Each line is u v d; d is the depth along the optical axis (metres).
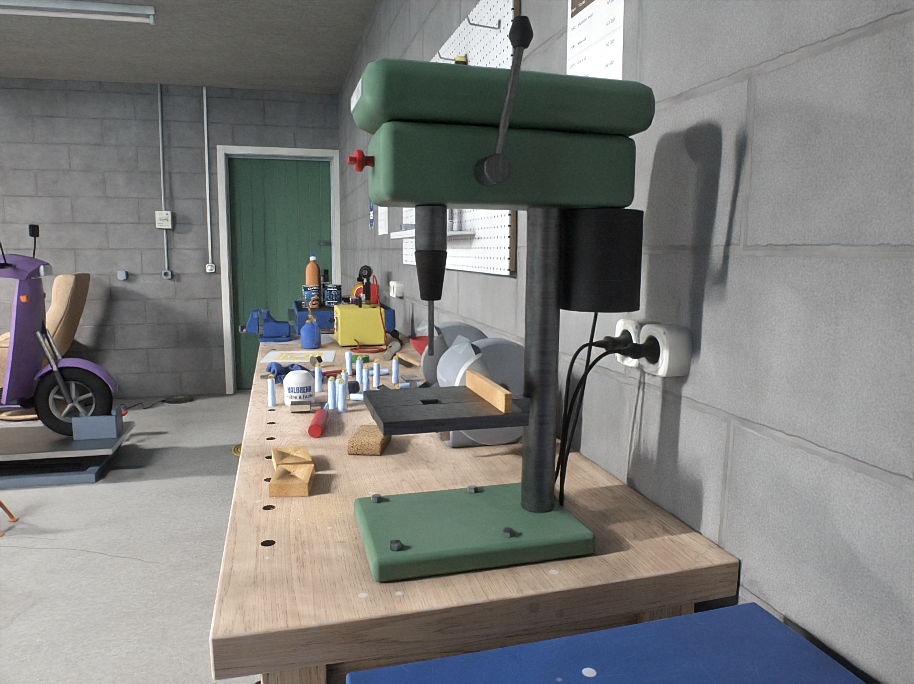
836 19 0.620
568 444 0.993
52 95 4.903
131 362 5.335
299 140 5.462
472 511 0.855
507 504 0.879
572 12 1.177
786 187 0.696
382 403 0.799
